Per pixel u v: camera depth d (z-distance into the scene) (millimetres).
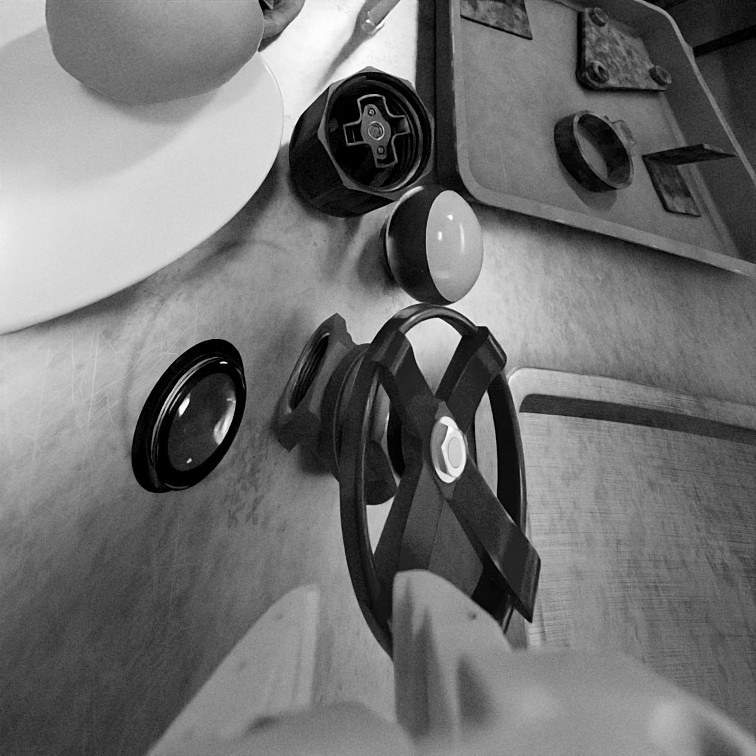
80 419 173
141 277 133
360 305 230
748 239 409
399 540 122
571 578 227
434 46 358
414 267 208
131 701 160
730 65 2186
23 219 128
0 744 150
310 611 86
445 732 64
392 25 344
